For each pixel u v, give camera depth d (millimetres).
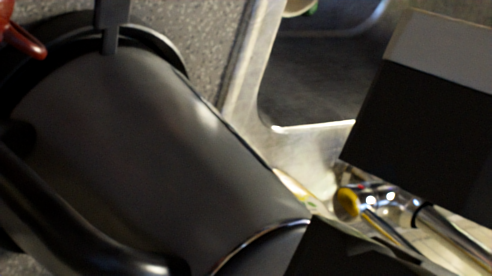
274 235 562
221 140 621
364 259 85
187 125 622
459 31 84
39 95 642
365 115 90
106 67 651
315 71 1013
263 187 594
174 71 685
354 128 91
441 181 81
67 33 657
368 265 84
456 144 81
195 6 747
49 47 655
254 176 601
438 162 82
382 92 89
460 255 894
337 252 87
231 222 567
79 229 519
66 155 616
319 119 925
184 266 555
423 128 84
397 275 81
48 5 665
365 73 1053
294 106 930
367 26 1137
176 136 611
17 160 558
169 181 587
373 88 90
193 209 574
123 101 629
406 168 84
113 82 641
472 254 885
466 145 80
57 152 620
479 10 1065
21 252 728
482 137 79
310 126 908
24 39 580
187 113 633
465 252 890
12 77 650
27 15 658
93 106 628
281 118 900
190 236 566
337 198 912
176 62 734
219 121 648
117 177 597
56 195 539
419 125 85
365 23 1135
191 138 612
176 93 649
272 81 959
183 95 652
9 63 648
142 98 633
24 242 655
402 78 88
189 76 746
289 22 1056
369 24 1138
